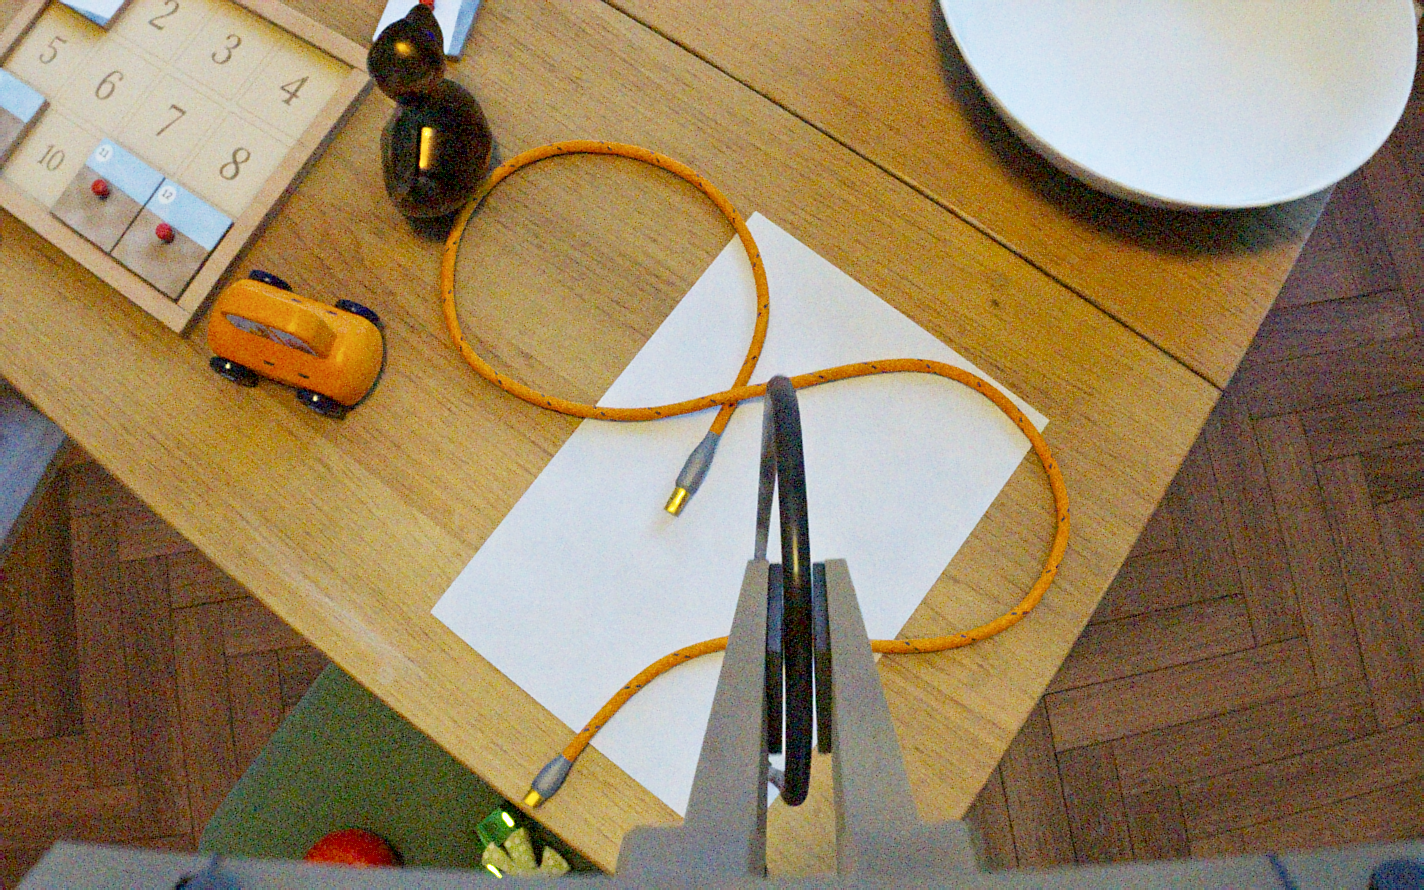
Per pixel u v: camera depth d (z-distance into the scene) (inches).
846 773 5.02
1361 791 52.84
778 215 28.26
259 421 27.17
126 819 53.05
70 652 55.05
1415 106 61.90
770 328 27.55
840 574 7.32
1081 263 27.90
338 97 28.71
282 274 28.07
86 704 54.42
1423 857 3.49
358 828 35.55
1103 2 29.36
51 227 28.01
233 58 29.37
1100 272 27.84
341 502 26.68
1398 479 56.60
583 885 3.67
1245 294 27.68
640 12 29.69
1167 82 28.77
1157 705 54.10
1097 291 27.72
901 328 27.53
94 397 27.37
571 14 29.71
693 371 27.32
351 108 28.86
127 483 26.84
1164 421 26.93
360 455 26.94
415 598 26.13
